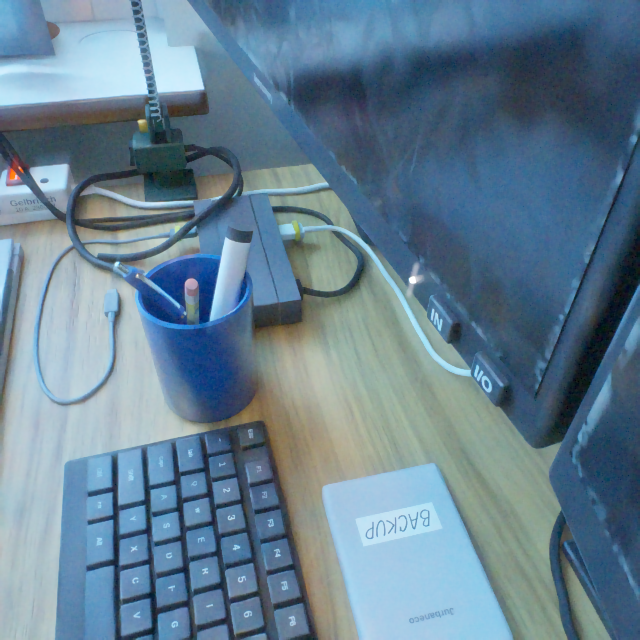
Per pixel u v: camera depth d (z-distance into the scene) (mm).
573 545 360
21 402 445
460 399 453
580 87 128
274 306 491
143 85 644
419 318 518
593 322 145
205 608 319
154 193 649
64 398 449
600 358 157
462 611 326
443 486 382
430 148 192
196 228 584
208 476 383
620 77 118
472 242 183
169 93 633
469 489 397
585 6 122
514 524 379
